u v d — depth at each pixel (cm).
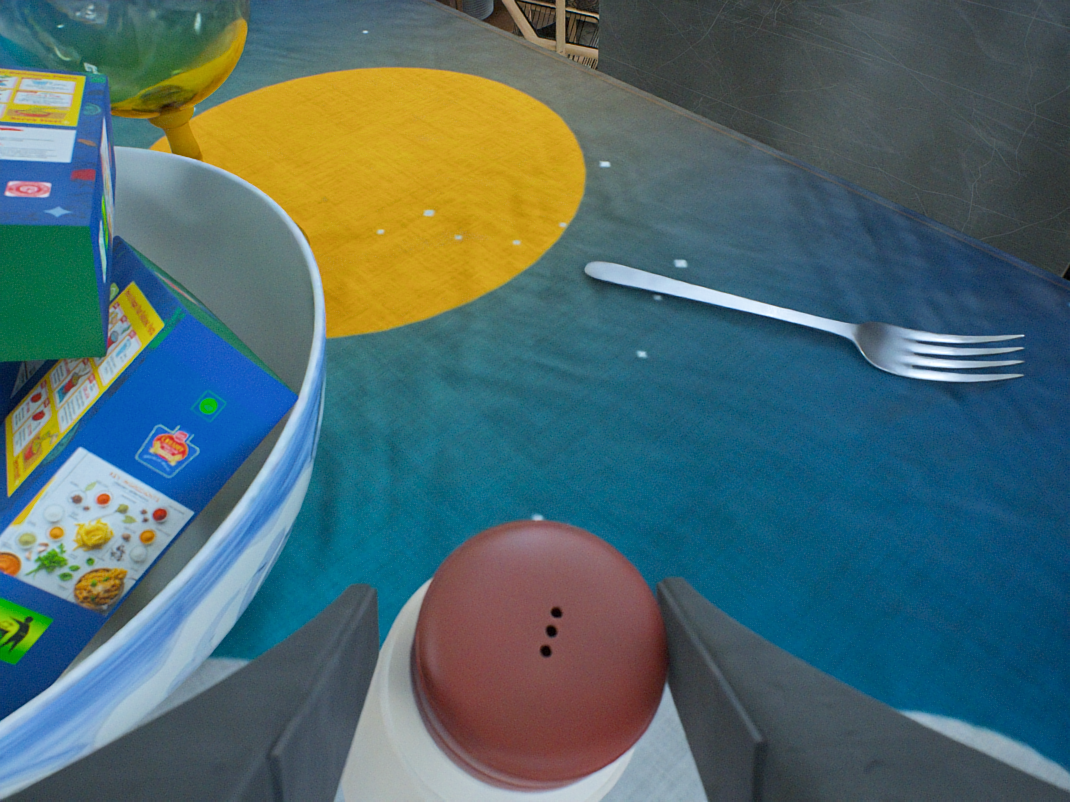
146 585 26.9
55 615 18.2
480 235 42.8
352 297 39.5
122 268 24.0
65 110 22.8
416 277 40.5
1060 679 25.2
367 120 52.1
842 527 29.5
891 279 39.3
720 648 9.6
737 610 27.3
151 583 27.0
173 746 7.2
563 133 50.1
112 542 18.4
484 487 31.2
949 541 28.9
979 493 30.3
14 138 20.3
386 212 44.6
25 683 18.2
